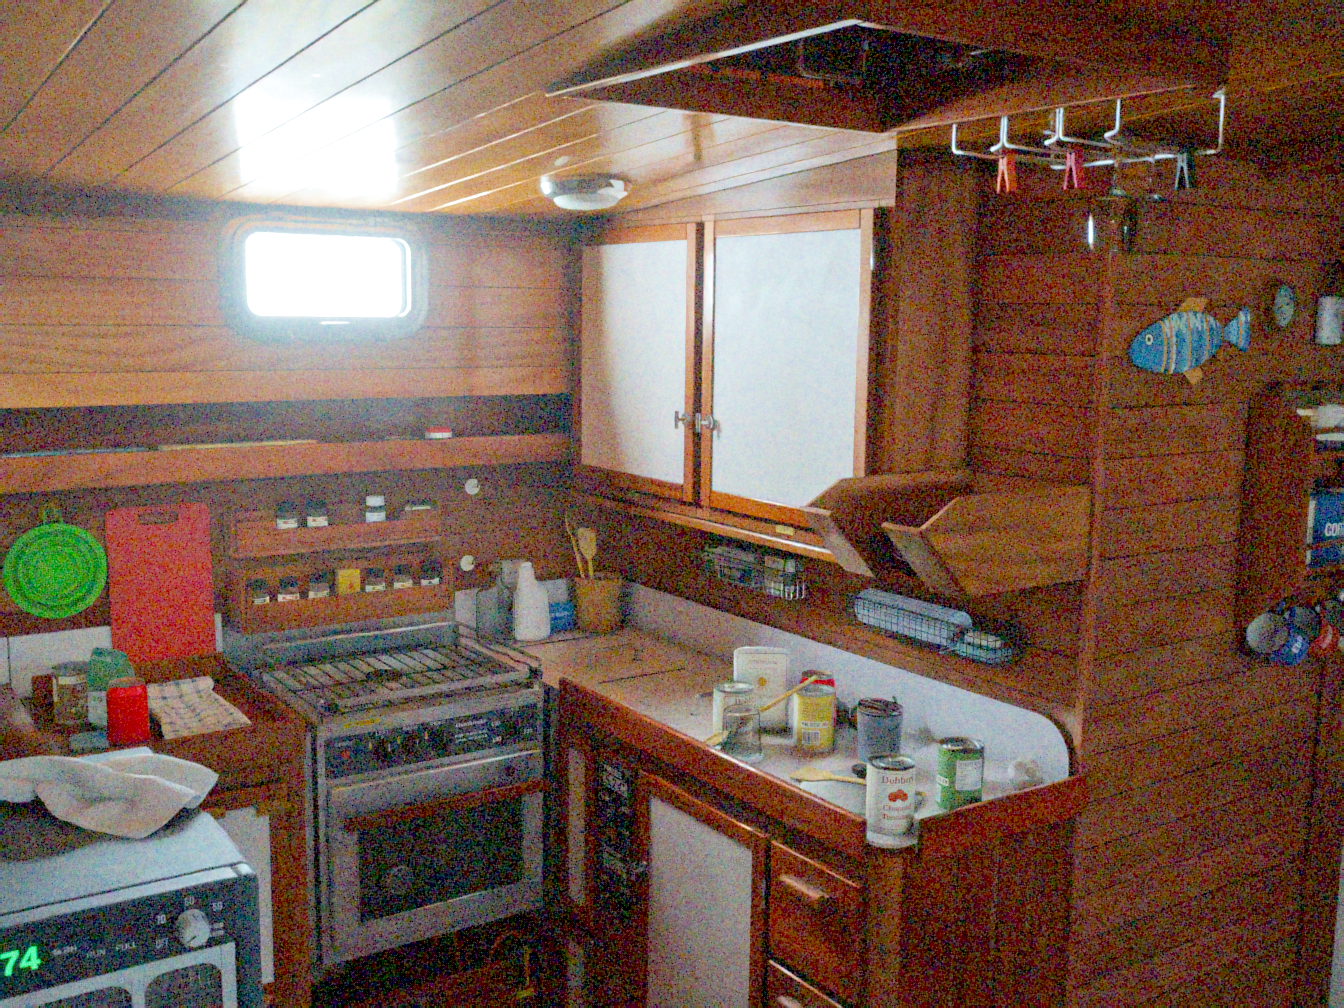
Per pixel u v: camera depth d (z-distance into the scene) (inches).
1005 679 97.61
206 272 109.43
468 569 133.39
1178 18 59.96
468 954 136.39
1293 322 98.59
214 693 108.83
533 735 115.76
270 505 121.41
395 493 128.15
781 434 103.07
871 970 84.68
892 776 83.77
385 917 108.50
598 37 60.59
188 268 108.60
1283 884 109.84
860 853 83.41
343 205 111.40
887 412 94.05
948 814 84.32
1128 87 68.06
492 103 73.78
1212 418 96.22
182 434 116.08
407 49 61.84
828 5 51.80
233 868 46.25
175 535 116.49
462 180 100.03
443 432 126.12
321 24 57.34
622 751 108.13
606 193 100.71
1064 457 91.73
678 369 114.07
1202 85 64.37
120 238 105.40
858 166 94.73
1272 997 111.08
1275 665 105.01
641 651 129.08
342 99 71.86
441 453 123.33
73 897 43.76
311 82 67.81
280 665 111.82
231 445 115.60
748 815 94.35
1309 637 104.26
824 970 87.16
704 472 111.60
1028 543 86.82
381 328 117.40
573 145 86.99
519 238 125.08
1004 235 94.77
